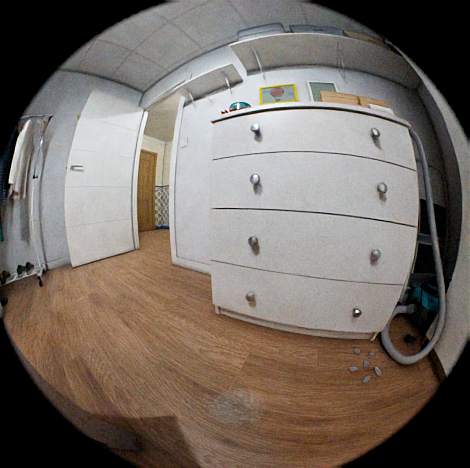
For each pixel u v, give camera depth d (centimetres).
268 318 52.6
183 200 110.9
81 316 39.7
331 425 10.2
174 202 114.9
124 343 37.2
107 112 79.0
